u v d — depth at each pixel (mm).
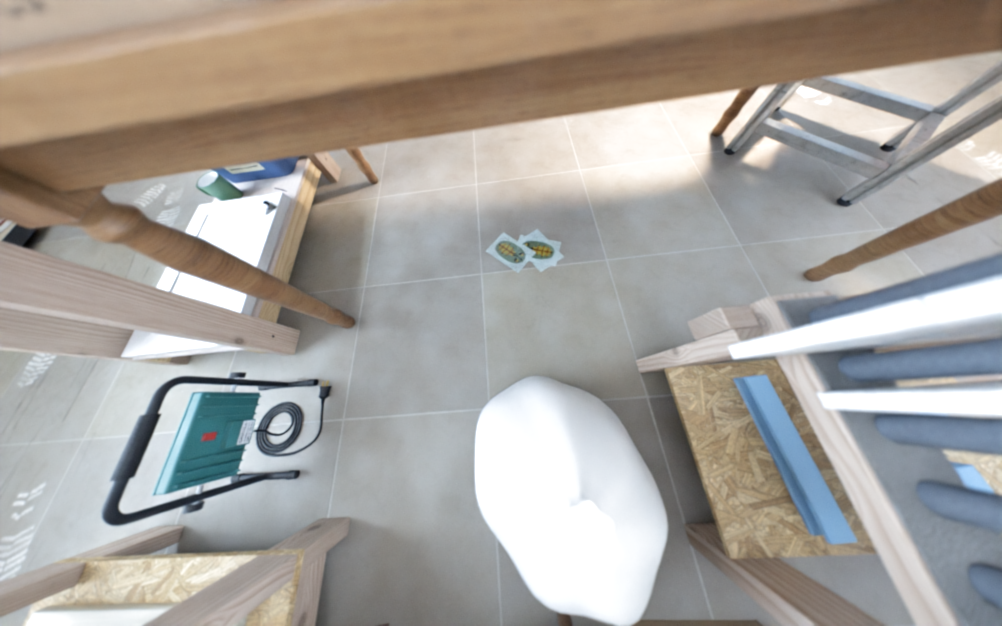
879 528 282
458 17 116
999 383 257
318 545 554
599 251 900
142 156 275
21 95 131
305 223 1016
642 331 773
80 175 291
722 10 120
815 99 1090
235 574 453
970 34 227
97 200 341
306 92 139
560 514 302
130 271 1100
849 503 472
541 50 129
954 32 224
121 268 1113
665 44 218
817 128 1024
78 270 446
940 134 668
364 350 842
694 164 1016
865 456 290
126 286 500
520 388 504
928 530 259
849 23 213
